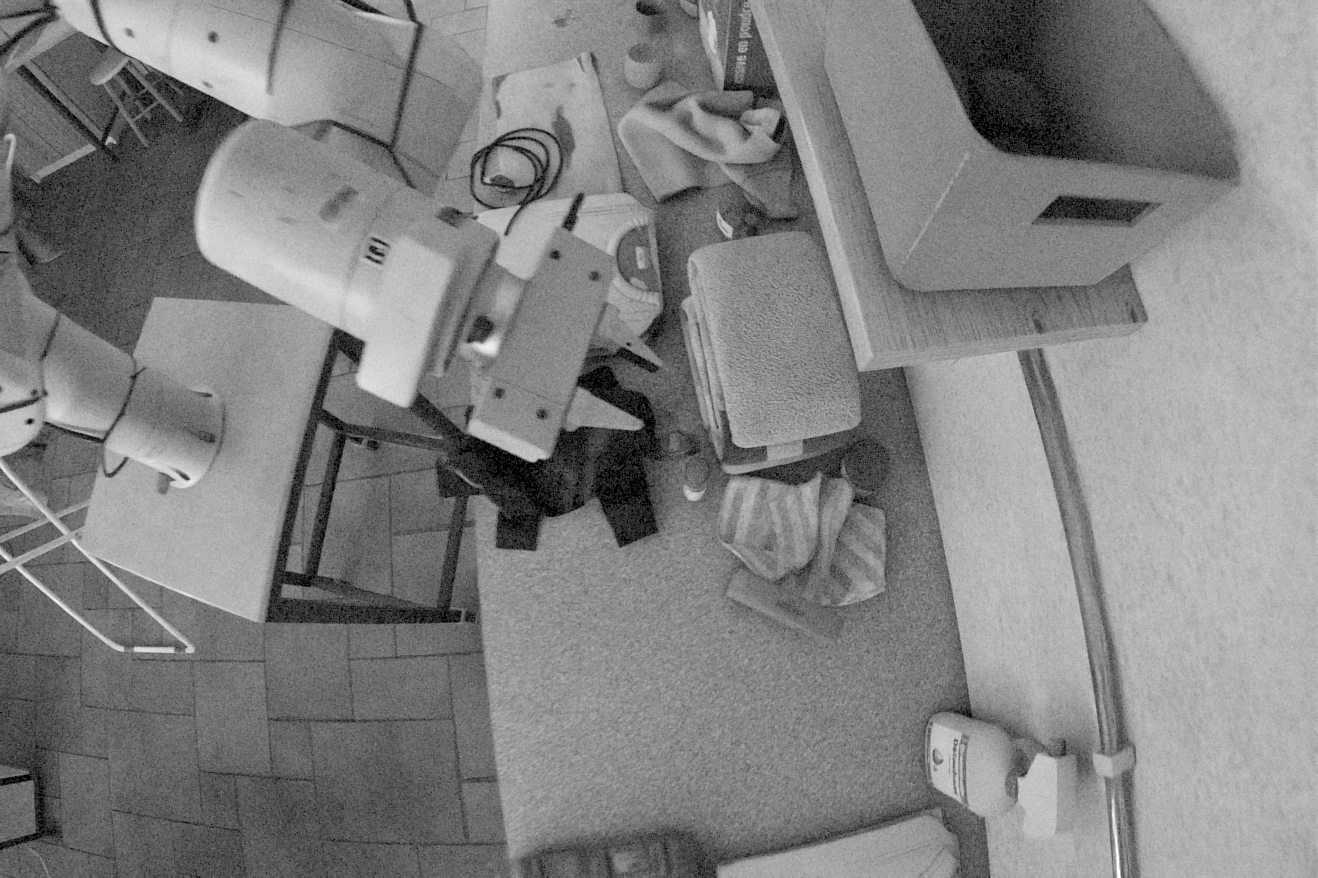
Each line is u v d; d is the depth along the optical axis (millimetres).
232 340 755
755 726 629
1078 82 312
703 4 888
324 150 293
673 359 765
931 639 657
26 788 1153
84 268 1891
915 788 602
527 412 339
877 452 665
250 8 282
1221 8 208
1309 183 185
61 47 1674
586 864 552
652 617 667
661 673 648
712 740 625
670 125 830
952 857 553
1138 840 328
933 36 358
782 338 615
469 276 311
